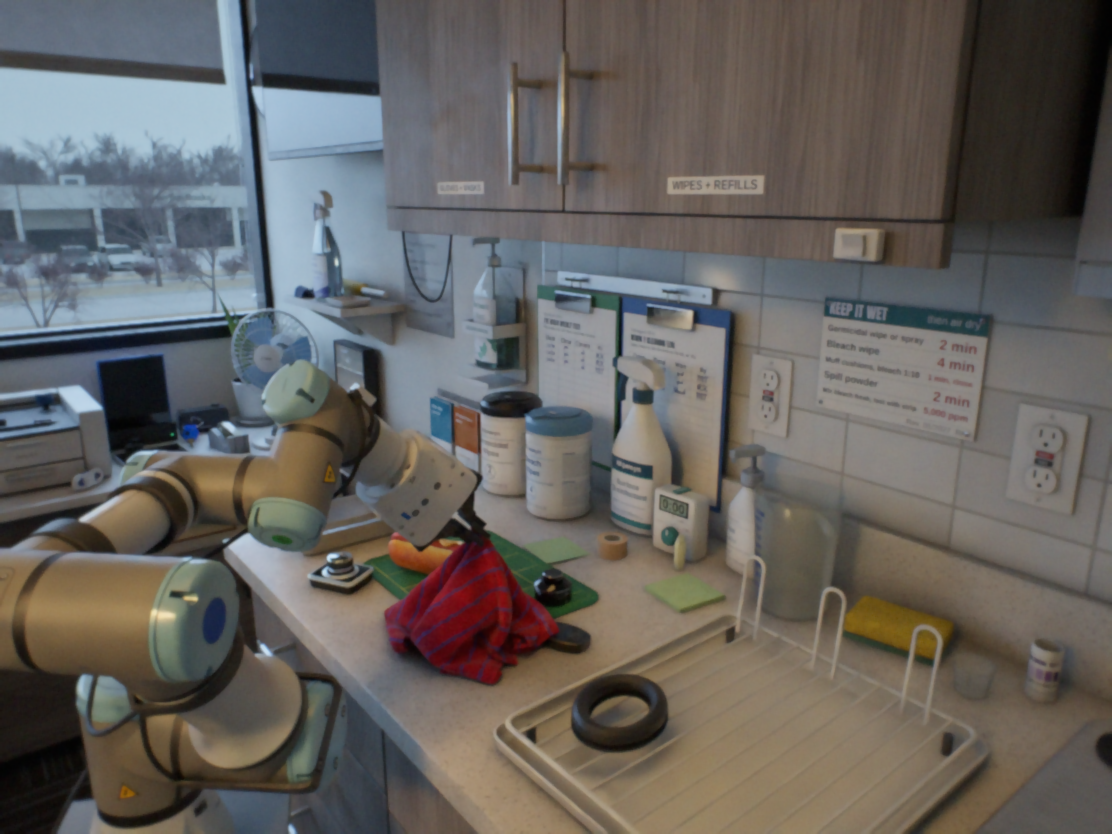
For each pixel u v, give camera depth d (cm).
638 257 135.0
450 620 93.0
